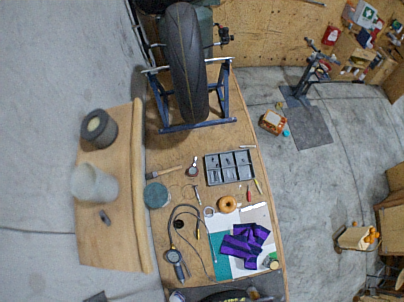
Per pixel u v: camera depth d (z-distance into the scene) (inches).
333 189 65.01
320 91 88.84
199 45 18.41
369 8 39.07
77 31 12.92
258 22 66.13
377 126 78.77
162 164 36.33
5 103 4.89
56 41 9.68
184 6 18.03
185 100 22.09
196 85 20.59
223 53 83.57
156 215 31.92
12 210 4.68
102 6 17.55
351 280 43.51
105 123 12.46
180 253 27.32
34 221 6.49
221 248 28.50
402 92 70.77
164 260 28.07
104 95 21.31
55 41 9.52
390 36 50.95
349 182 65.61
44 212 7.87
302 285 48.00
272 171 70.07
